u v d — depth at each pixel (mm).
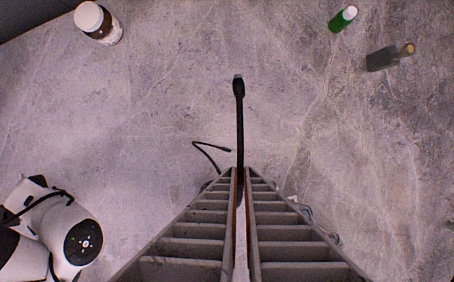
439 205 512
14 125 601
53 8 675
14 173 609
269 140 542
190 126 557
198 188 564
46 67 582
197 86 550
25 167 605
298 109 533
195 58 547
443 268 517
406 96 508
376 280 537
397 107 511
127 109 569
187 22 544
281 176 545
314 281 66
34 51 584
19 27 698
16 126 600
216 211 101
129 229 586
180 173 566
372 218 530
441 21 487
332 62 520
